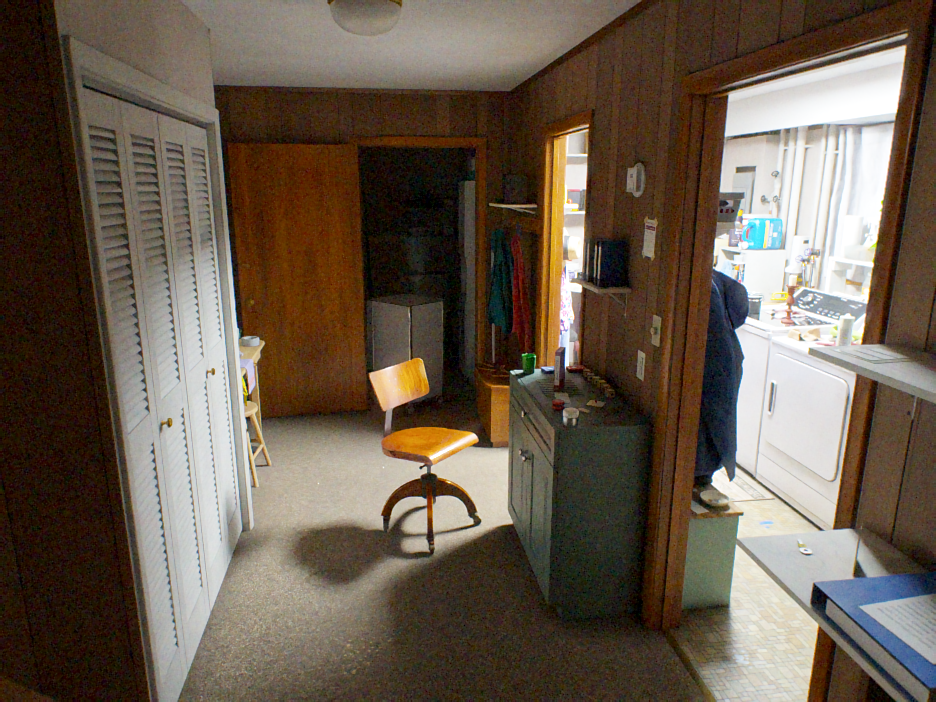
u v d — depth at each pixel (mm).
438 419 5047
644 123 2537
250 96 4614
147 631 1883
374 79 4303
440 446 3215
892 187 1326
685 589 2759
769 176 5502
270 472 4110
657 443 2488
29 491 1719
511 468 3351
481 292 5175
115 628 1845
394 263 7538
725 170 6055
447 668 2440
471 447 4506
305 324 4958
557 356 2895
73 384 1669
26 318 1616
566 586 2670
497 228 5082
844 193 4553
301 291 4894
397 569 3070
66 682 1864
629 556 2678
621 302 2783
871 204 4406
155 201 2259
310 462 4259
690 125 2181
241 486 3346
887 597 1126
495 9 2599
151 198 2177
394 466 4199
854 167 4506
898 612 1084
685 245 2276
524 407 3003
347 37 3090
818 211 5008
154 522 2109
